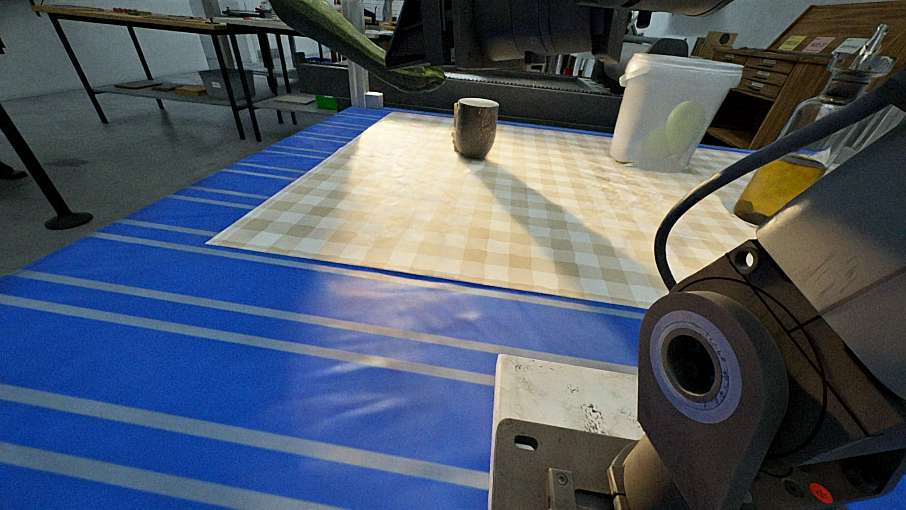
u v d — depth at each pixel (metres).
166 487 0.186
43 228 1.719
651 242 0.454
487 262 0.385
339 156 0.623
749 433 0.097
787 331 0.099
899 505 0.210
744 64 2.214
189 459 0.199
